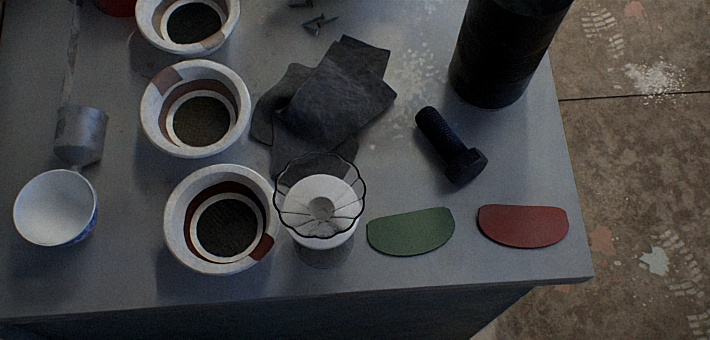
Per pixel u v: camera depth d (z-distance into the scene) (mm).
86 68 843
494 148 812
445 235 766
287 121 794
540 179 798
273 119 804
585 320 1595
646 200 1708
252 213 765
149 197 782
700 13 1919
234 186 761
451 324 1125
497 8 654
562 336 1580
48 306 735
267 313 910
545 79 848
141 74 842
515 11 796
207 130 803
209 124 805
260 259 709
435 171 800
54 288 742
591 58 1859
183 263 704
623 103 1809
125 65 846
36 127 813
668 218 1691
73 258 755
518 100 834
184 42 860
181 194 732
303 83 810
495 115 829
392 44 864
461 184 781
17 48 852
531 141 816
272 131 809
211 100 817
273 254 759
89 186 723
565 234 769
